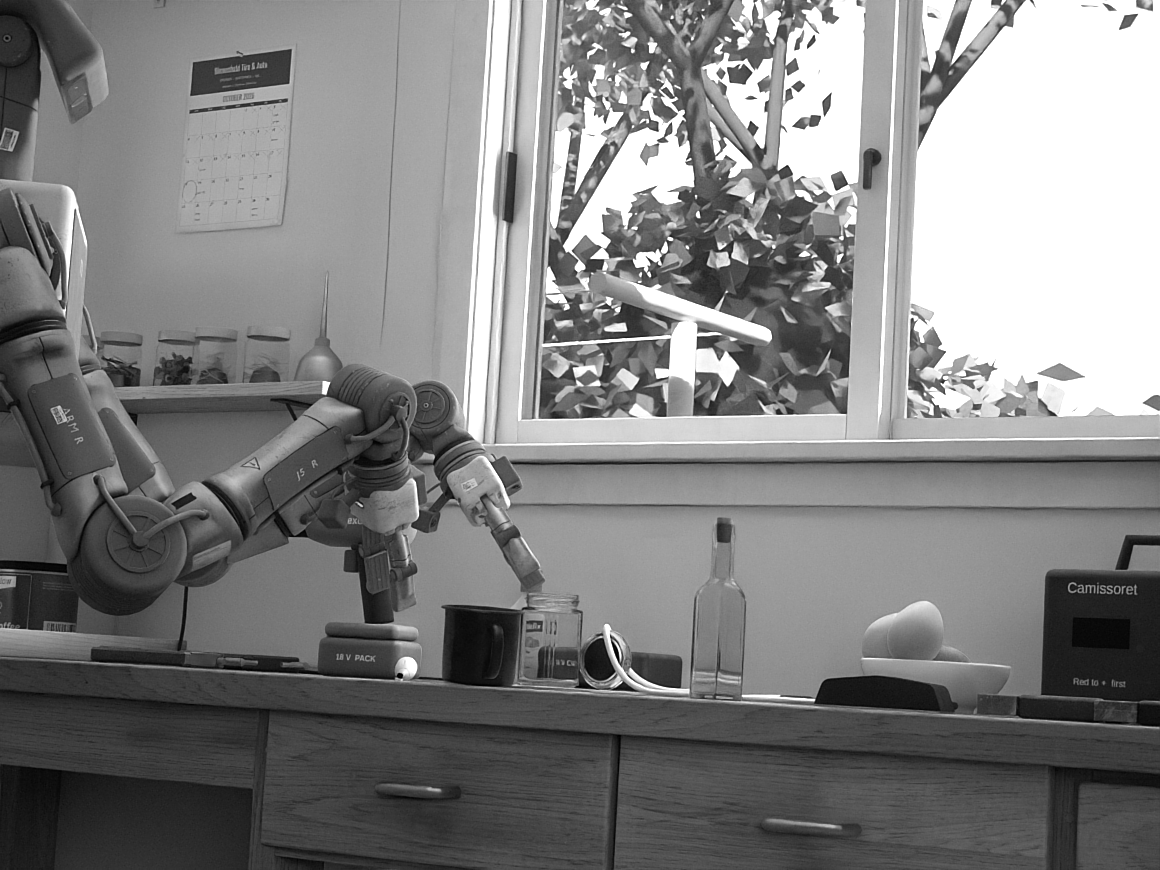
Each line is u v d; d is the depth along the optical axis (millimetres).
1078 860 1961
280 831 2444
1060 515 2668
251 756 2506
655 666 2685
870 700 2111
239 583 3345
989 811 2010
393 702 2353
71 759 2654
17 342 2143
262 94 3441
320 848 2411
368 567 2422
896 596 2769
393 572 2371
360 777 2394
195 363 3449
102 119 3625
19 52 2413
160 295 3507
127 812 3408
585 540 3025
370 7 3348
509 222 3215
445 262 3192
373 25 3341
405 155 3277
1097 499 2631
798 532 2853
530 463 3082
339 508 2305
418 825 2346
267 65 3443
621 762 2223
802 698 2406
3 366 2146
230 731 2527
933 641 2455
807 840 2103
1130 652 2279
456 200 3197
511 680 2406
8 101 2427
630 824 2208
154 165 3549
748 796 2142
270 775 2461
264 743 2498
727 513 2912
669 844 2182
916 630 2452
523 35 3251
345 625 2754
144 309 3522
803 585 2840
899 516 2780
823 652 2813
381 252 3278
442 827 2329
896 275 2920
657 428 3045
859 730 2062
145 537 2112
